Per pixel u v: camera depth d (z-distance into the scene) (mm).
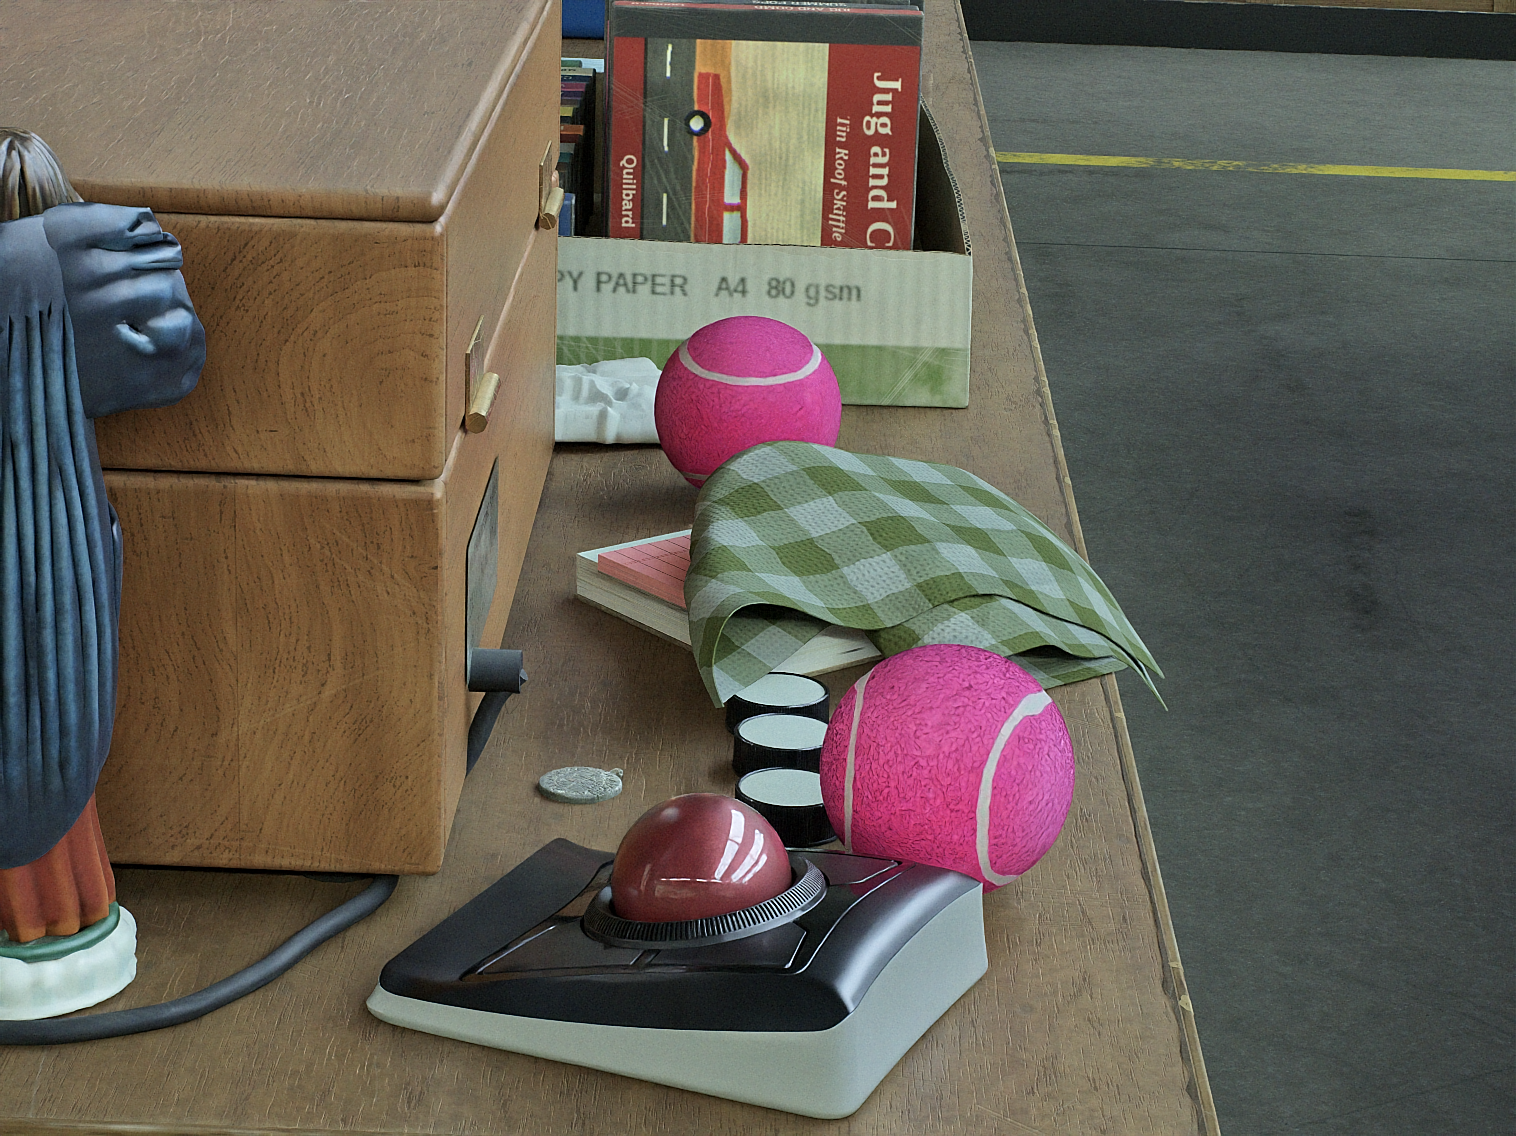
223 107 910
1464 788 2925
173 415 837
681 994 789
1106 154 5468
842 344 1343
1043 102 5877
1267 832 2817
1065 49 6394
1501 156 5566
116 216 776
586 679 1047
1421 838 2816
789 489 1084
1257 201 5168
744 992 783
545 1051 800
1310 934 2627
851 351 1344
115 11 1048
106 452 841
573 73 1612
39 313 769
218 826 872
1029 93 5953
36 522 782
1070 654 1078
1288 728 3047
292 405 836
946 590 1048
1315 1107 2353
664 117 1371
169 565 850
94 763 809
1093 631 1090
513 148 1012
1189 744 3001
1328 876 2735
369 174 836
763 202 1382
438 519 846
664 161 1376
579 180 1466
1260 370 4224
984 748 864
